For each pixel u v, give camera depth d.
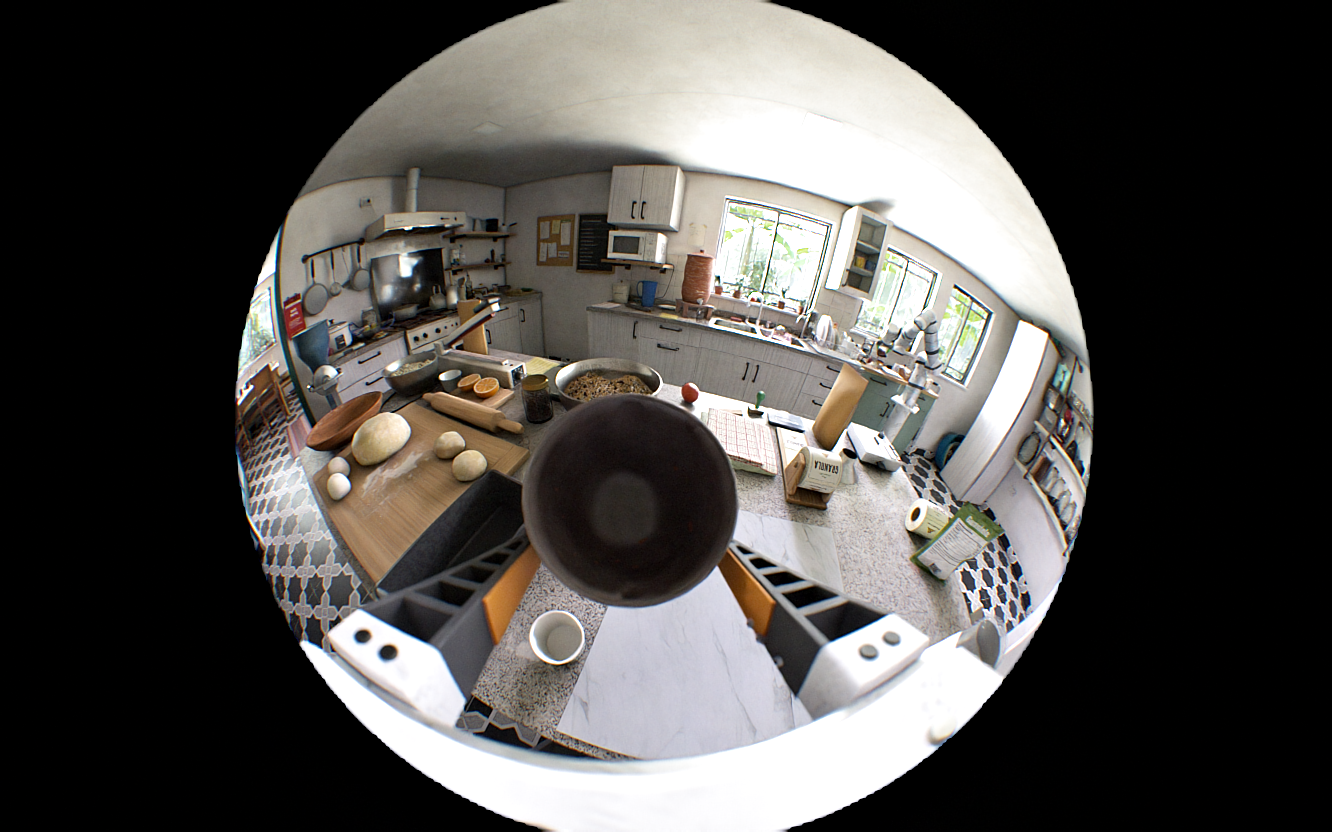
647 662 0.234
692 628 0.277
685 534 0.111
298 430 1.114
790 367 1.838
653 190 1.581
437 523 0.267
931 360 1.198
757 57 0.305
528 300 2.458
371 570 0.201
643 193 1.609
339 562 0.619
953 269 1.308
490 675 0.177
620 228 2.072
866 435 0.685
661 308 2.230
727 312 2.259
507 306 2.193
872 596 0.305
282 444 0.860
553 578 0.310
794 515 0.460
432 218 1.148
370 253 0.988
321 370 0.319
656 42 0.289
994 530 0.212
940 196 0.618
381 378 1.123
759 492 0.507
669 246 2.076
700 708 0.188
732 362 1.949
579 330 2.758
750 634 0.270
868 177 0.892
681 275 2.194
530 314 2.566
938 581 0.300
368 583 0.194
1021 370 0.977
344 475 0.290
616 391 0.611
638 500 0.136
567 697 0.183
